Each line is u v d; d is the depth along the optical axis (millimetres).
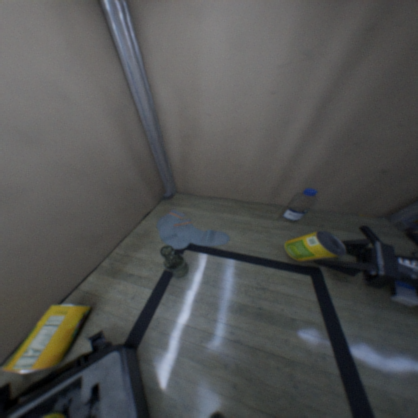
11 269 253
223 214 612
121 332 302
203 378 249
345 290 360
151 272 408
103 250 437
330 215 593
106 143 370
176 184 718
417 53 266
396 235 500
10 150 222
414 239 476
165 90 410
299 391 236
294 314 321
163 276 397
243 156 514
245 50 315
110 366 225
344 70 302
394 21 247
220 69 347
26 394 216
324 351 273
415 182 444
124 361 227
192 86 387
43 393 204
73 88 279
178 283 381
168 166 614
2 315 257
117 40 321
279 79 335
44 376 255
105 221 421
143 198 571
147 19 312
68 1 247
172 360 267
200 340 289
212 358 269
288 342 284
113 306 341
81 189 334
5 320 262
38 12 217
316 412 220
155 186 639
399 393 233
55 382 211
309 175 506
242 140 470
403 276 255
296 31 278
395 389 236
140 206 570
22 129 227
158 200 687
